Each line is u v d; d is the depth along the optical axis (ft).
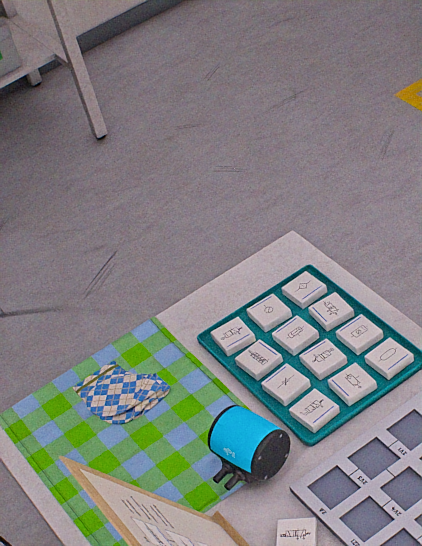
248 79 12.326
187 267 10.307
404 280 9.702
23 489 5.562
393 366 5.617
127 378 5.912
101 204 11.200
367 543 4.949
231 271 6.415
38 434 5.797
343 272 6.249
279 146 11.355
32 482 5.582
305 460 5.389
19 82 13.066
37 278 10.577
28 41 11.851
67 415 5.855
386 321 5.933
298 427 5.525
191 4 13.769
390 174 10.740
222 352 5.969
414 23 12.579
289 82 12.144
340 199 10.606
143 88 12.578
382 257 9.951
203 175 11.235
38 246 10.913
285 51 12.606
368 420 5.492
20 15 12.639
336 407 5.500
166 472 5.479
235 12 13.433
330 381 5.622
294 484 5.244
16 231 11.145
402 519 5.005
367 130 11.293
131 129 12.040
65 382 6.017
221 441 5.171
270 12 13.288
